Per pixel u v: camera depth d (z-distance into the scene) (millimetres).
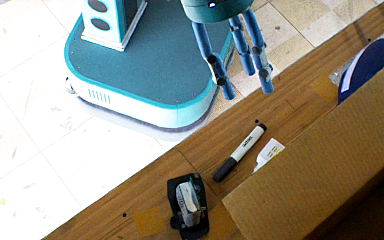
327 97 1290
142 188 1204
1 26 2287
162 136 2056
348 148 981
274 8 2342
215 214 1187
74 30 1980
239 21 1014
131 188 1204
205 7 900
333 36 1350
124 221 1178
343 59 1327
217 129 1256
